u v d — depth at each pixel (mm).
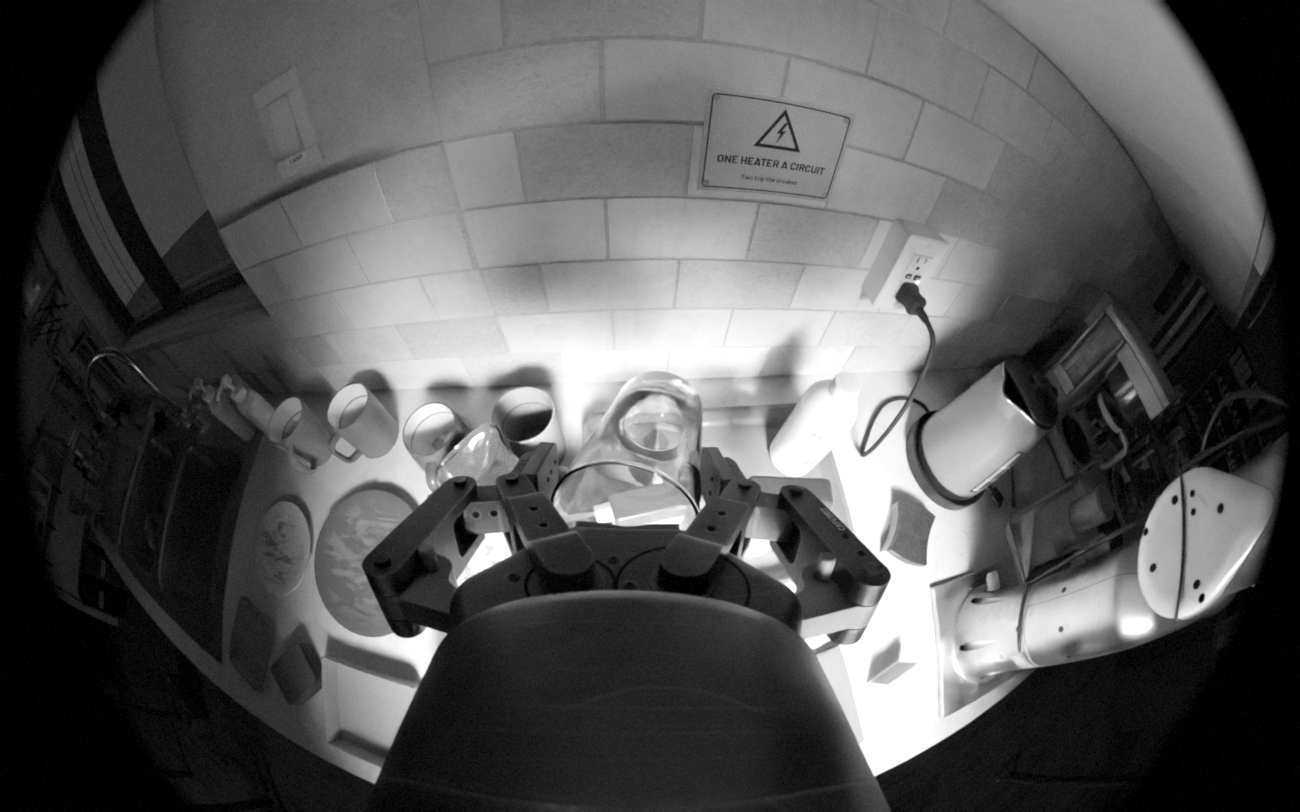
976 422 363
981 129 226
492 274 374
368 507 395
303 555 331
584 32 190
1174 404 544
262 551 315
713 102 244
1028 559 358
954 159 263
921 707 259
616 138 269
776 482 281
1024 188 269
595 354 501
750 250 376
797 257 385
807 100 239
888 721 257
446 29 163
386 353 456
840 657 314
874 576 74
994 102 194
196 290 337
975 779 434
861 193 314
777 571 394
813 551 96
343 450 455
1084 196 243
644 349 502
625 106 246
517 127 250
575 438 499
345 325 399
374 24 141
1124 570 106
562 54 203
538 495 105
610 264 382
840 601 75
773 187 312
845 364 563
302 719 183
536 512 95
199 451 411
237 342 373
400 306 391
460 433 412
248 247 257
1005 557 371
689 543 82
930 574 376
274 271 298
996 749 502
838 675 300
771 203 329
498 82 213
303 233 274
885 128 251
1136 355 258
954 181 286
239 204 215
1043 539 374
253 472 399
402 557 72
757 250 377
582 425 512
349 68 164
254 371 440
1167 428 664
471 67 197
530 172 286
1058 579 200
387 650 295
